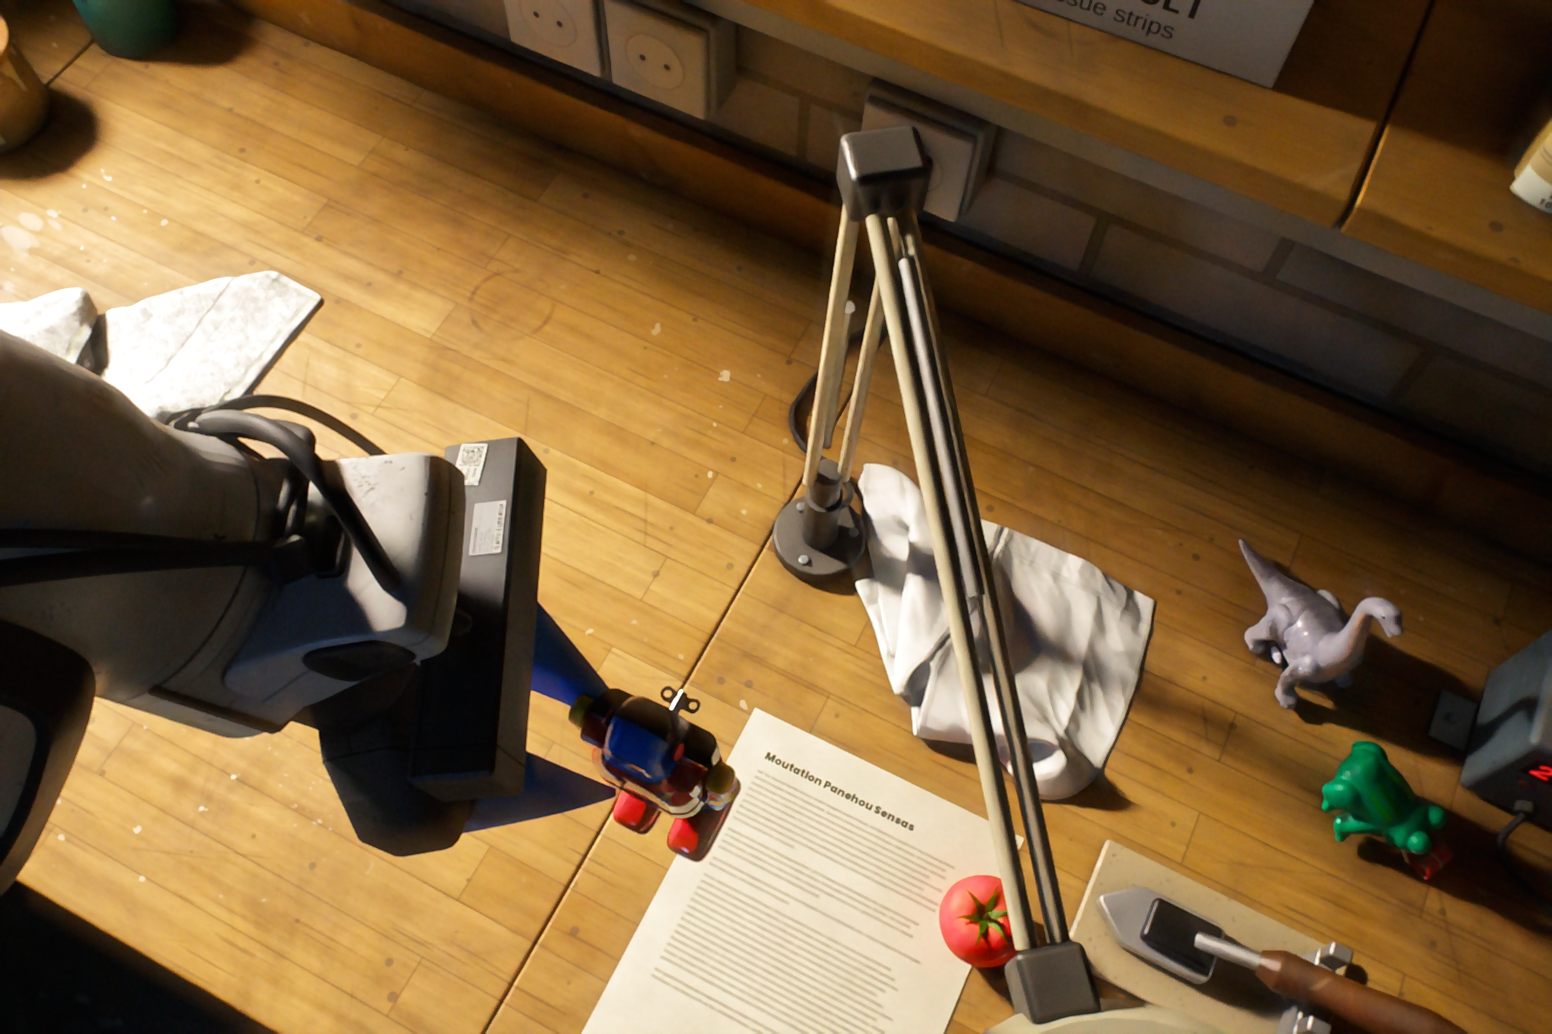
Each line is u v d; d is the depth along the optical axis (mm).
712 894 903
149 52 1232
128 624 379
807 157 1092
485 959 880
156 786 926
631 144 1148
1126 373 1088
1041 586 1013
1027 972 544
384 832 477
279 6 1227
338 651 398
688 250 1151
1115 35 643
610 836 919
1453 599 1022
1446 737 966
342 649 397
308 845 910
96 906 888
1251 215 883
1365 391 1012
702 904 900
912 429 598
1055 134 905
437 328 1107
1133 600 1010
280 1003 864
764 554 1021
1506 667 958
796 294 1134
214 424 422
